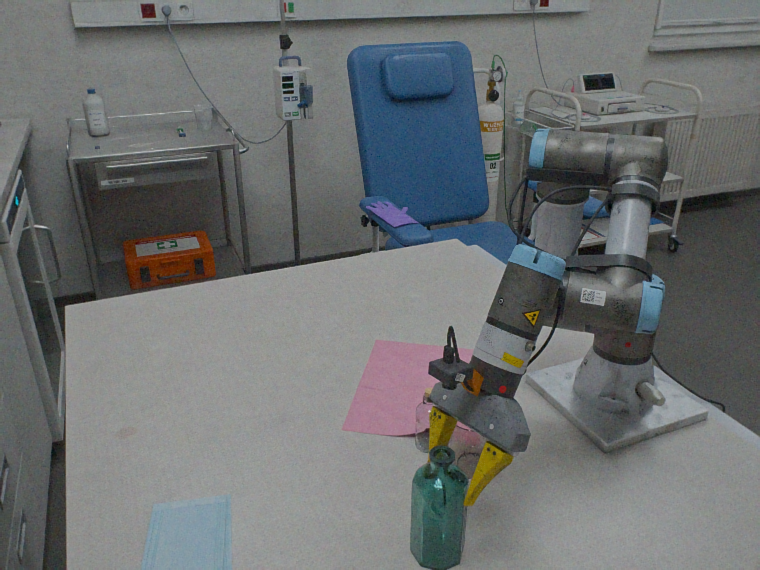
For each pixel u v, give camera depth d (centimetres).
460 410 76.2
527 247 73.1
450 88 264.9
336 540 82.8
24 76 266.9
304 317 135.0
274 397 110.1
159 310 137.9
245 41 292.6
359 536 83.4
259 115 308.3
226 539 82.6
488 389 73.4
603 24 356.6
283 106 260.7
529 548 81.6
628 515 86.4
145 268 271.2
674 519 85.8
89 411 106.8
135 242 289.1
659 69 382.9
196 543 81.2
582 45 357.2
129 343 125.9
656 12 366.0
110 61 276.1
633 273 78.6
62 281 306.3
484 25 331.4
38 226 232.6
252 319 134.3
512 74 348.7
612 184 86.6
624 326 78.4
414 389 112.0
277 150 318.5
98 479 92.7
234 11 281.3
